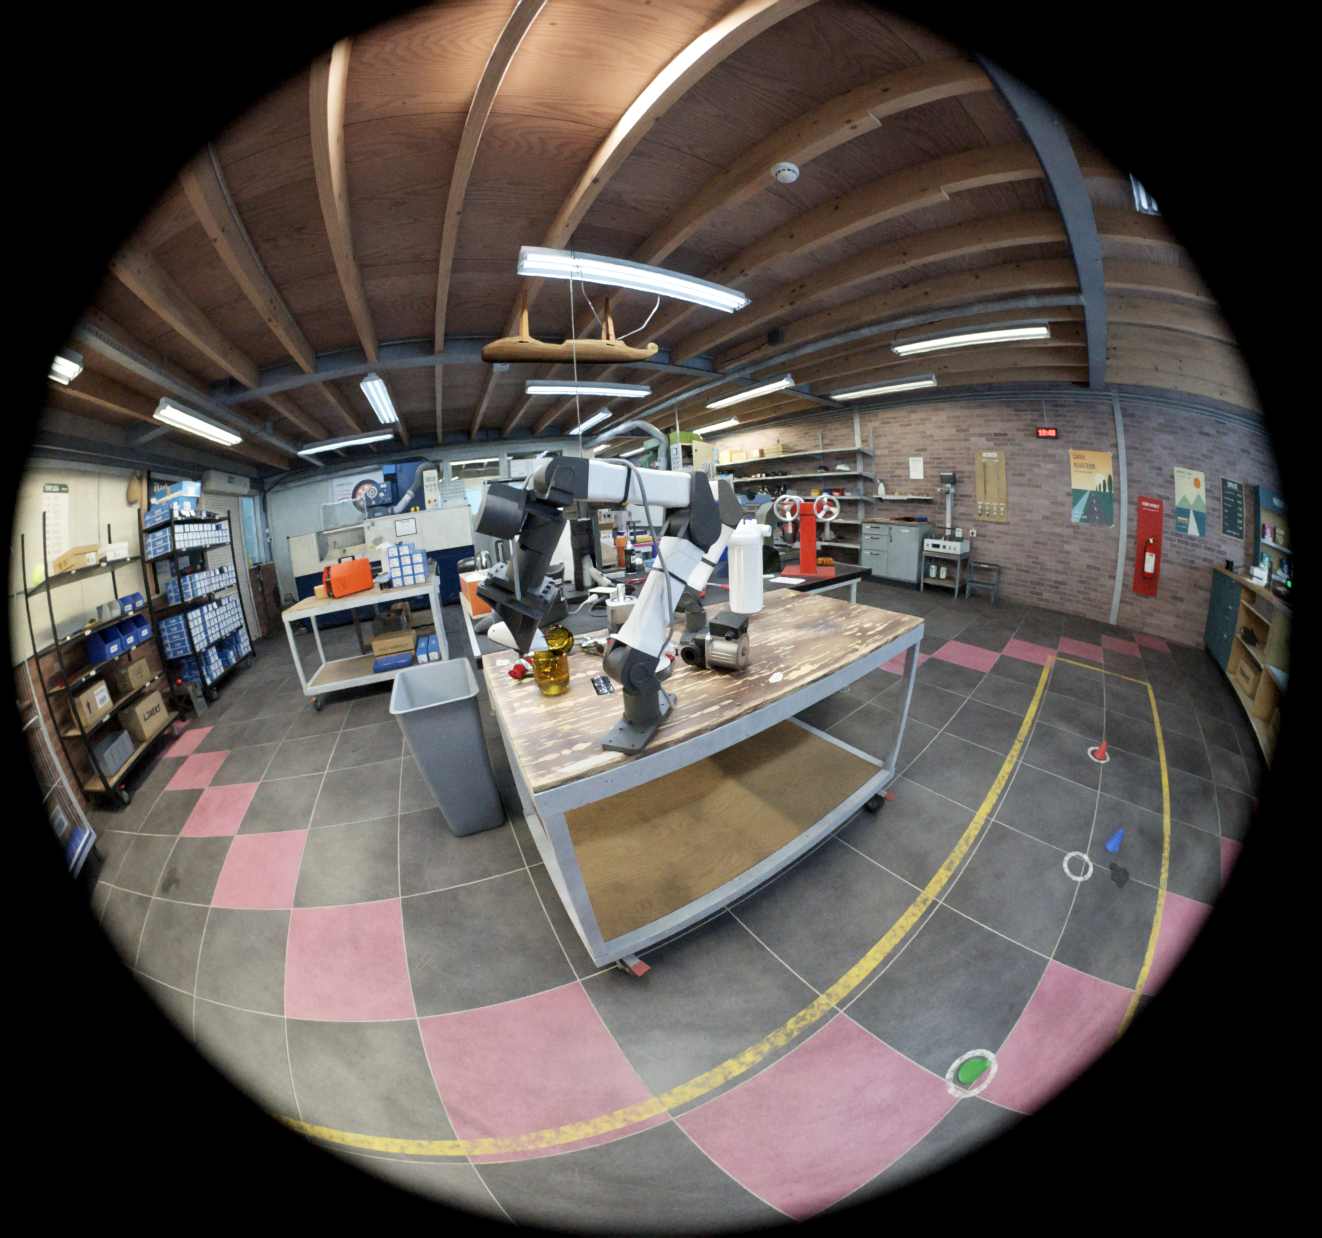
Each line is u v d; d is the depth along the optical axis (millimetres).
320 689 2184
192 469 2311
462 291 1998
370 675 2412
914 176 749
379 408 3341
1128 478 1850
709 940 846
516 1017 575
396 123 411
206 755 1340
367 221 954
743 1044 496
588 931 636
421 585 2497
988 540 3780
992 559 3772
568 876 584
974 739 1497
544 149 863
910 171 744
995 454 3407
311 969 491
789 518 1827
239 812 1027
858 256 1673
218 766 1290
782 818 1106
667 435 5764
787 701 765
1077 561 2699
